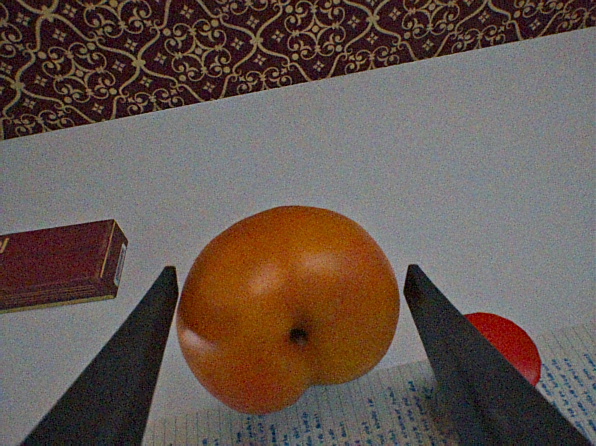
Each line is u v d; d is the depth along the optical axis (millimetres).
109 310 361
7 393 324
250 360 153
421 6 509
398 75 540
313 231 162
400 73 543
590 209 374
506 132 450
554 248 353
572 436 109
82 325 355
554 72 509
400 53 547
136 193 452
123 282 379
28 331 357
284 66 534
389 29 522
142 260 392
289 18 494
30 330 357
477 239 367
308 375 170
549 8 537
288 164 455
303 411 292
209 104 545
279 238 161
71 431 106
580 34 555
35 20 453
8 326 362
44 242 375
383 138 466
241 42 505
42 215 446
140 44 488
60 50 479
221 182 449
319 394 298
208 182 451
